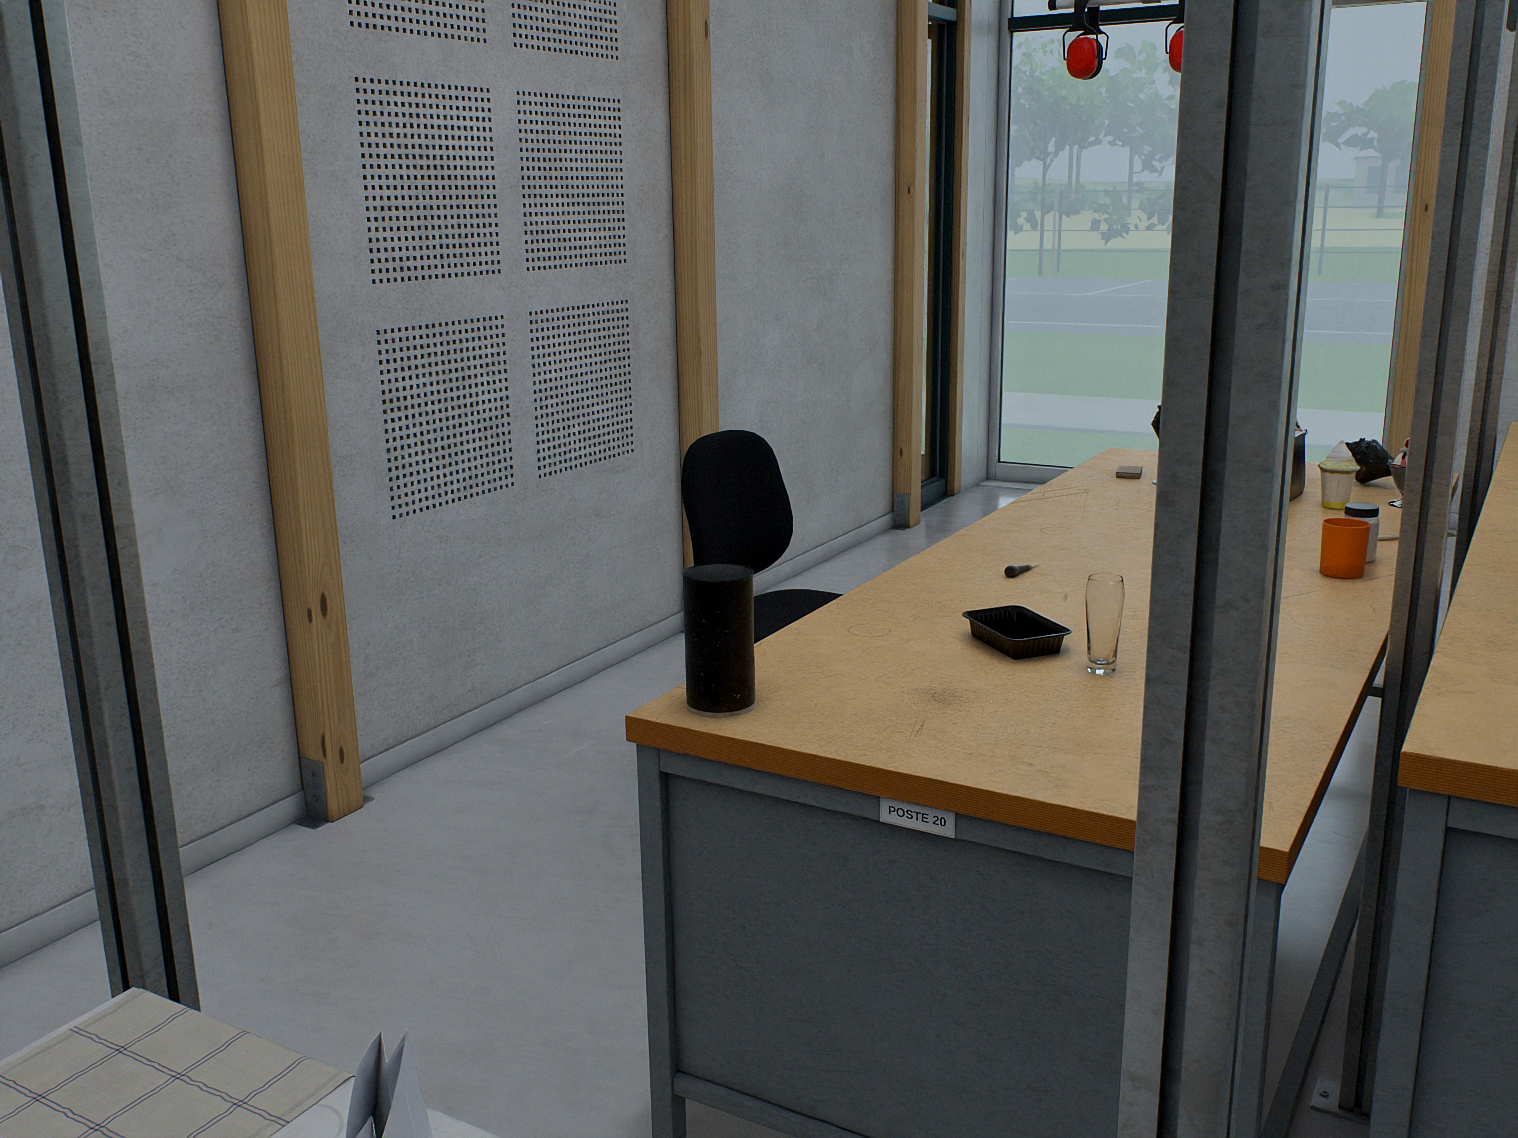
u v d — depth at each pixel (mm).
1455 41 1853
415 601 3706
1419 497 2005
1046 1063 1793
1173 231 709
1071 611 2432
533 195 3928
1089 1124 1782
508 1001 2639
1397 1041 1537
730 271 4888
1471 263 1904
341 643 3364
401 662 3687
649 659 4581
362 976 2733
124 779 1312
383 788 3608
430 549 3732
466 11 3614
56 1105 1139
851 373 5811
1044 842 1700
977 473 7222
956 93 6502
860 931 1893
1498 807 1428
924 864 1816
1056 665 2157
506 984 2697
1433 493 1995
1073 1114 1790
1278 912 1598
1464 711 1559
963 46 6435
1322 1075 2379
